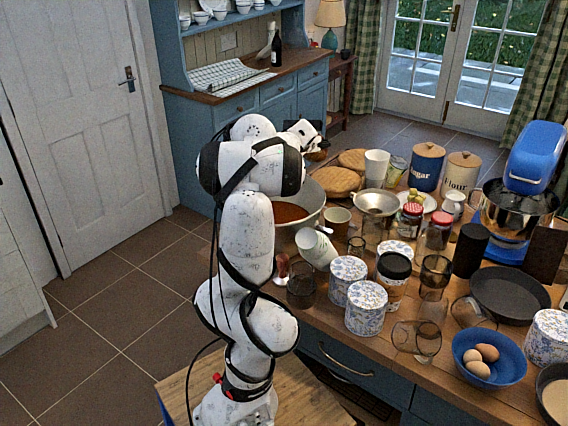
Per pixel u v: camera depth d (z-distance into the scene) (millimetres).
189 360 2200
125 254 2870
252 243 843
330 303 1247
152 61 2722
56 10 2142
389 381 1180
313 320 1217
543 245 1252
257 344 917
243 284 882
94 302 2530
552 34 3268
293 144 1248
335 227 1458
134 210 2957
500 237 1339
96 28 2332
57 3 2134
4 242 1998
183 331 2349
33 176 2318
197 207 3214
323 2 3666
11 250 2037
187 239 2988
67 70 2283
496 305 1226
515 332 1154
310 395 1204
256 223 830
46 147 2334
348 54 3848
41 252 2570
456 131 4297
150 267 2765
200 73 2837
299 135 1300
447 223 1325
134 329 2366
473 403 995
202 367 1281
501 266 1301
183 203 3305
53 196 2461
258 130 936
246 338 931
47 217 2460
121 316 2441
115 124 2624
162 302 2522
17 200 2354
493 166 3731
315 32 3968
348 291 1140
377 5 4070
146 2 2553
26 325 2293
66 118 2367
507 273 1302
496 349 1055
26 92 2161
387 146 4060
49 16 2133
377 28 4166
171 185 3209
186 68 2928
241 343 952
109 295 2573
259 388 1067
